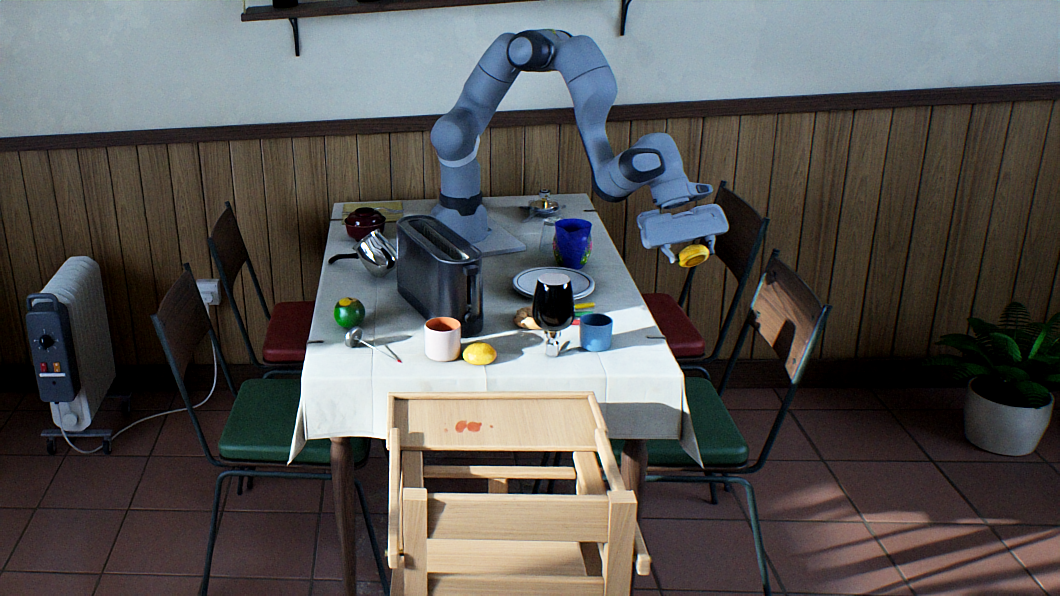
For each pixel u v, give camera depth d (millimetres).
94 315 3429
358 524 2940
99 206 3557
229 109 3347
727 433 2405
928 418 3173
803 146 3112
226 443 2573
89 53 3346
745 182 3181
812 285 3276
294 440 2298
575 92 2477
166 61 3317
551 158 3247
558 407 2073
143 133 3405
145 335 3732
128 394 3621
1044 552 2574
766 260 3267
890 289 3242
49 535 3030
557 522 1599
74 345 3253
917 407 3235
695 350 2837
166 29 3275
